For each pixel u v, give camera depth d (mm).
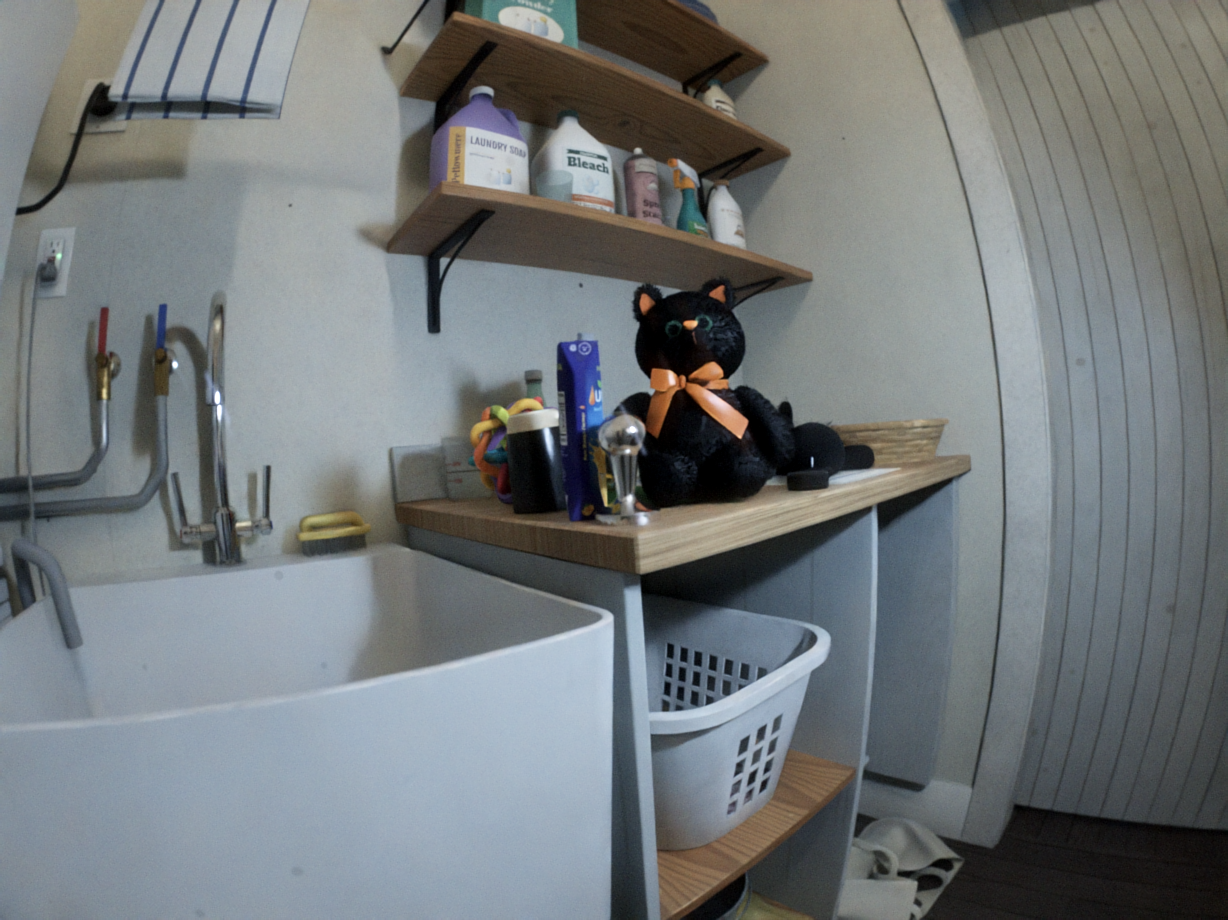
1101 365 863
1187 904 402
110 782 178
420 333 925
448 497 931
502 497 720
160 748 203
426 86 862
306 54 746
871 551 738
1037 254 948
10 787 131
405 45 873
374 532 865
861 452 818
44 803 144
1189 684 666
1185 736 649
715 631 906
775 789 733
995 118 950
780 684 609
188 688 546
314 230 796
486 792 337
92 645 463
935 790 1015
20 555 370
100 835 165
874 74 1031
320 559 712
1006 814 874
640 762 459
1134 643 795
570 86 936
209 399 501
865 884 806
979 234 911
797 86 1204
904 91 984
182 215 643
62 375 525
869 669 741
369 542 858
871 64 1029
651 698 999
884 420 1156
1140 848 624
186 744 214
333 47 778
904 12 921
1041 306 925
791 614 850
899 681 1085
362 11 804
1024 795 964
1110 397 852
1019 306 868
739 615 872
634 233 926
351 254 841
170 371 645
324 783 266
